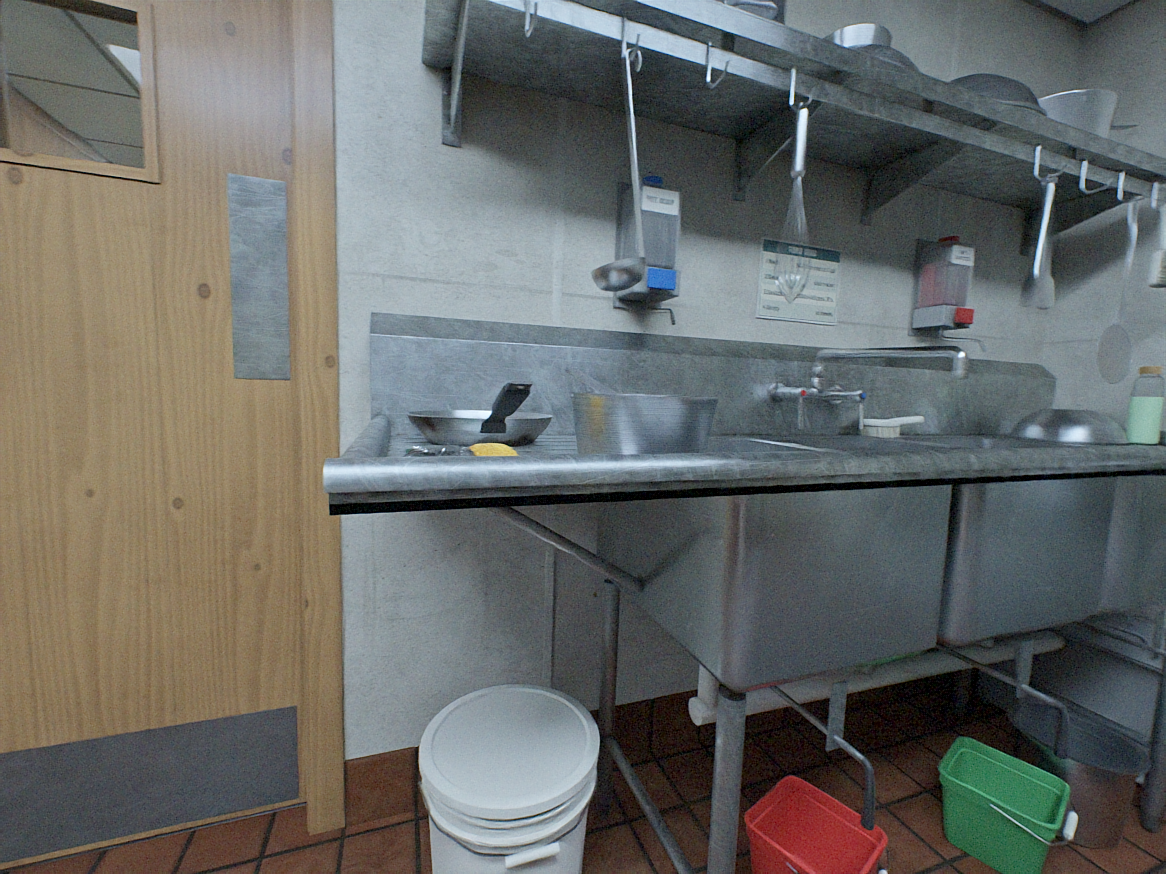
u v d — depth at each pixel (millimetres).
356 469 405
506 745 850
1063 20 1637
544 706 958
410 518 1095
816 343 1427
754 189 1305
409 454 507
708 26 833
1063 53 1653
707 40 859
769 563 647
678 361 1219
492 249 1096
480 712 934
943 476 682
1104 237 1628
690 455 521
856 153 1319
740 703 682
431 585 1125
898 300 1516
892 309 1512
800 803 1064
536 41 934
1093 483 877
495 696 984
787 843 1065
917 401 1511
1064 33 1645
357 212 999
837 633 702
